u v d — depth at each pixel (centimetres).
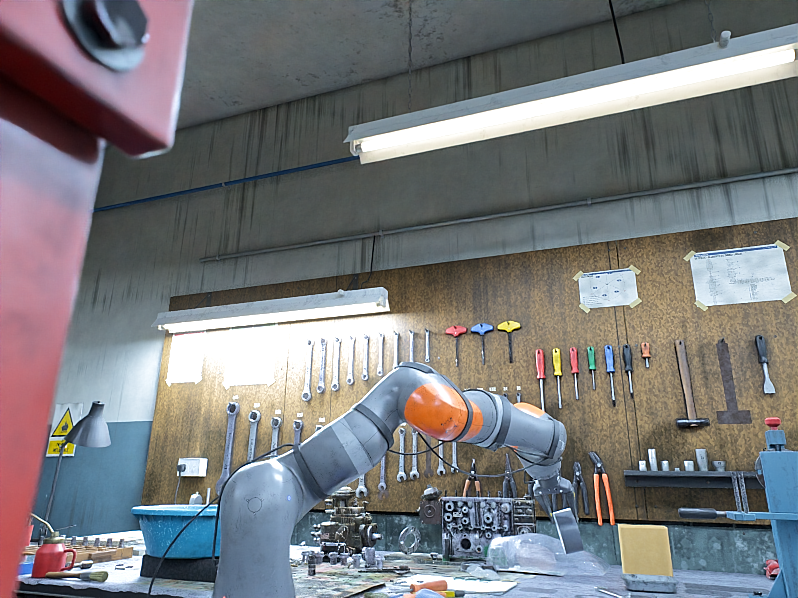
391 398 130.4
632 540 164.0
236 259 301.7
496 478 219.0
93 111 17.5
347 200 286.7
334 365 256.7
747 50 139.0
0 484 15.1
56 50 15.7
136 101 18.3
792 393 192.6
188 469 264.9
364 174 287.5
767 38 140.5
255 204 308.0
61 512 295.0
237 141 326.7
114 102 17.4
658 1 252.5
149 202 338.4
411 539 225.6
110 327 320.5
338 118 304.3
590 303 225.0
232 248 304.9
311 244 284.8
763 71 146.5
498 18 262.2
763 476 139.4
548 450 145.5
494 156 263.6
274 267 291.1
